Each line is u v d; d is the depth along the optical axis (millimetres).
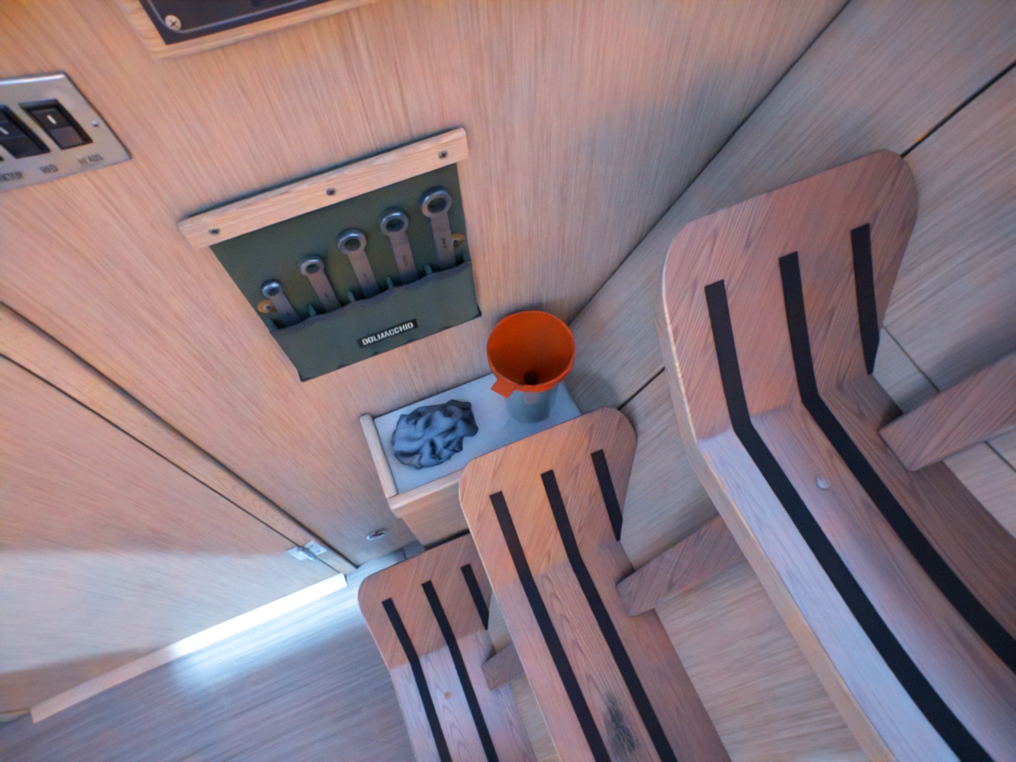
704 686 640
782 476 464
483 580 919
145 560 859
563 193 561
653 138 546
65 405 536
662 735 631
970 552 435
